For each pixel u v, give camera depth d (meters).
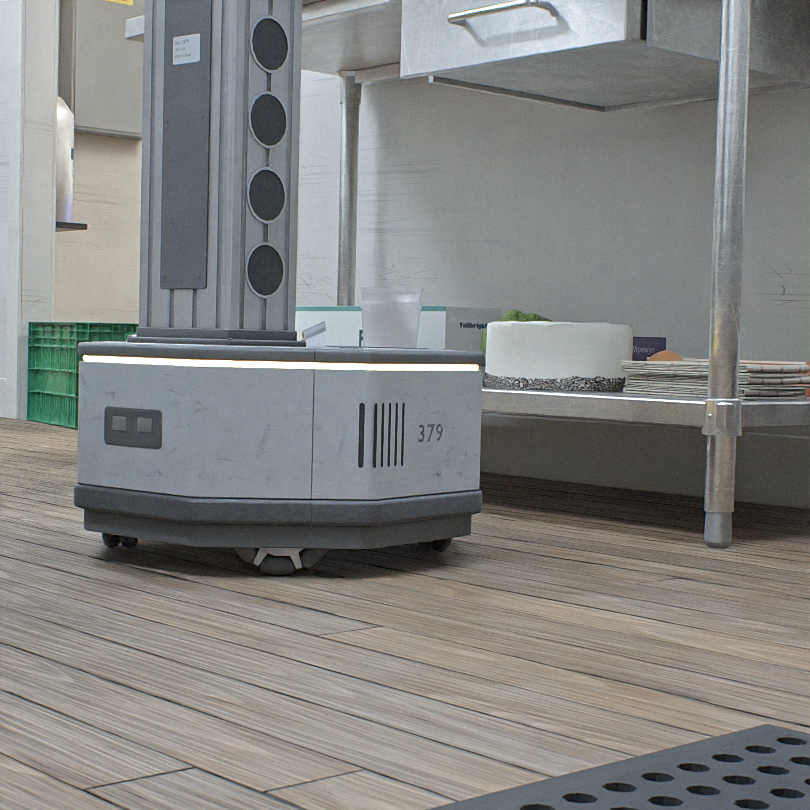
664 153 2.870
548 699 1.177
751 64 2.372
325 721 1.092
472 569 1.843
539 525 2.308
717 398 2.078
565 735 1.070
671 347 2.863
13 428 4.306
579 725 1.099
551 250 3.086
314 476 1.715
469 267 3.262
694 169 2.819
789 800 0.887
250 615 1.501
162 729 1.059
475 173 3.245
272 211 1.809
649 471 2.889
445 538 1.843
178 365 1.715
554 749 1.032
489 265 3.217
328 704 1.143
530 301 3.130
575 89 2.642
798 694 1.215
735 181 2.064
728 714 1.143
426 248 3.362
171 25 1.816
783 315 2.679
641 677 1.264
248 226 1.780
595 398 2.235
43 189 4.767
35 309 4.769
